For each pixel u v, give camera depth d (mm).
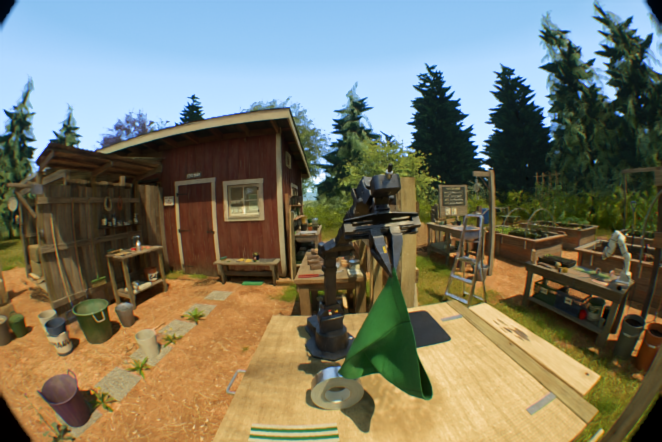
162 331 1985
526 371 418
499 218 11758
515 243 3938
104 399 669
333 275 779
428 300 2906
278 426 396
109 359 1165
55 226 1390
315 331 867
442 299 2768
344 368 371
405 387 297
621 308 733
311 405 485
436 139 15735
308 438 361
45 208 1218
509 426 254
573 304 1326
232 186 4305
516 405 310
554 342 1199
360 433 374
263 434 361
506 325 762
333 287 784
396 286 351
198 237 4281
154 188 3944
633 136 2821
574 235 3561
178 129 3608
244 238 4312
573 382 268
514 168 11279
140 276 3286
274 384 570
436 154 15816
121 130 13883
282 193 4469
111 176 4155
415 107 16491
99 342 1312
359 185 490
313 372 641
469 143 14121
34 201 2193
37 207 1074
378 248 380
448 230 4409
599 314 970
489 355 572
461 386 472
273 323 990
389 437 348
